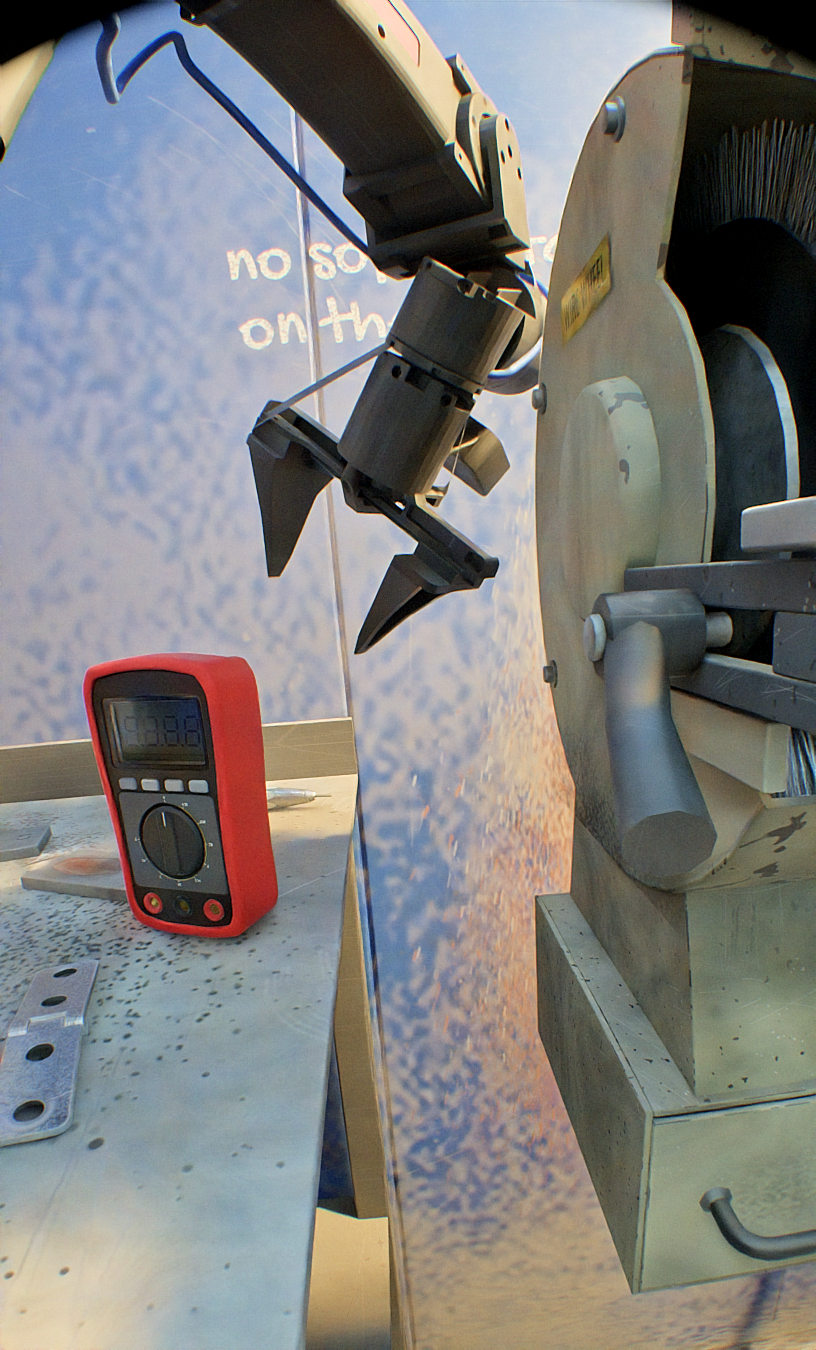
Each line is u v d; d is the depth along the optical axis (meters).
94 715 0.331
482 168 0.304
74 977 0.307
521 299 0.364
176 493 0.593
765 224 0.197
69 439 0.576
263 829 0.346
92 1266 0.172
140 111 0.504
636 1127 0.260
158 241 0.536
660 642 0.171
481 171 0.304
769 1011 0.254
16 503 0.587
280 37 0.223
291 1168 0.204
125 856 0.349
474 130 0.295
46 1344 0.150
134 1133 0.221
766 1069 0.255
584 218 0.256
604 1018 0.307
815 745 0.241
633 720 0.147
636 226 0.210
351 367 0.371
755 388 0.215
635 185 0.205
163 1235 0.182
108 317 0.551
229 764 0.314
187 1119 0.226
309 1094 0.235
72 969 0.318
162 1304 0.161
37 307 0.545
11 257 0.531
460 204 0.317
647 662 0.163
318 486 0.447
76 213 0.525
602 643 0.181
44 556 0.601
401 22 0.242
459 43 0.500
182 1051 0.262
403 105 0.260
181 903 0.347
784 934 0.254
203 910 0.342
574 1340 0.895
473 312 0.329
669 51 0.162
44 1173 0.204
